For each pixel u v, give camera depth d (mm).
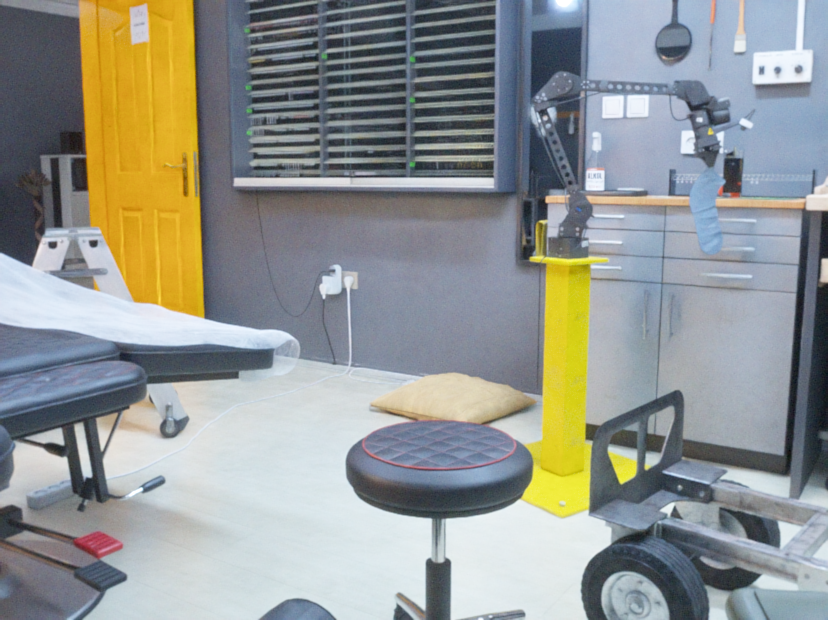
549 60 3308
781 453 2643
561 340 2601
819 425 2775
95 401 1518
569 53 3258
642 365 2860
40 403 1429
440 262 3732
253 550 2156
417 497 1330
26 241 7983
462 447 1446
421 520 2349
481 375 3694
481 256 3613
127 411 3436
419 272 3802
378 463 1391
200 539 2220
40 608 1804
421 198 3742
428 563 1515
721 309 2687
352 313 4048
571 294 2567
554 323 2619
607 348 2922
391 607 1870
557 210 2955
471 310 3678
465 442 1473
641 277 2820
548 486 2573
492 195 3544
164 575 2015
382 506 1376
